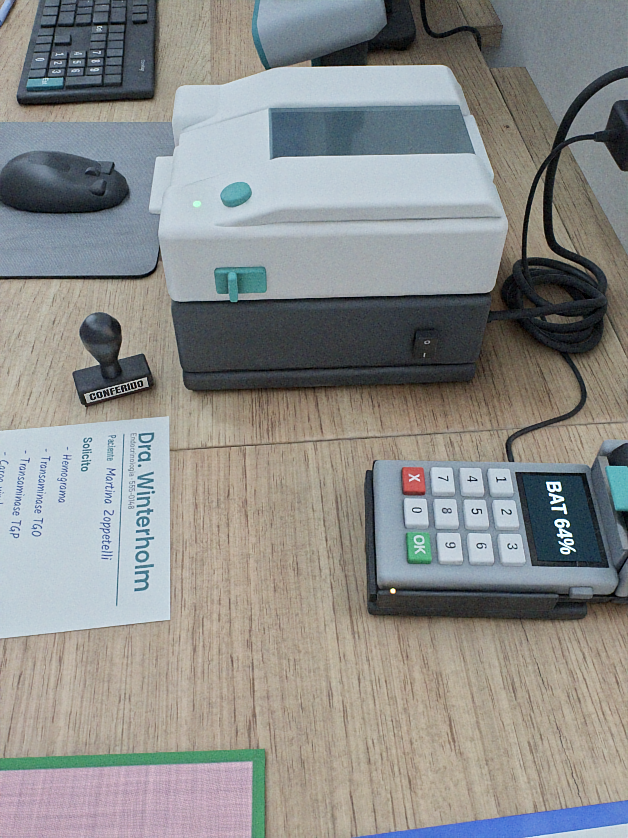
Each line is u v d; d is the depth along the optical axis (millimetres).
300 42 597
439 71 538
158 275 629
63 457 510
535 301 580
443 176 457
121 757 387
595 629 438
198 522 480
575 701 412
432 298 492
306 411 538
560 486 455
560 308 549
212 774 383
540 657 427
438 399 546
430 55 876
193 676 418
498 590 424
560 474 461
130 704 408
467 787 384
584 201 700
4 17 915
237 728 401
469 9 954
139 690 413
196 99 534
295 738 398
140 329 588
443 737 399
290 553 467
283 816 375
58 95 789
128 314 599
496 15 944
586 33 705
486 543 426
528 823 371
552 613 433
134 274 623
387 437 525
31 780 380
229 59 865
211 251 452
